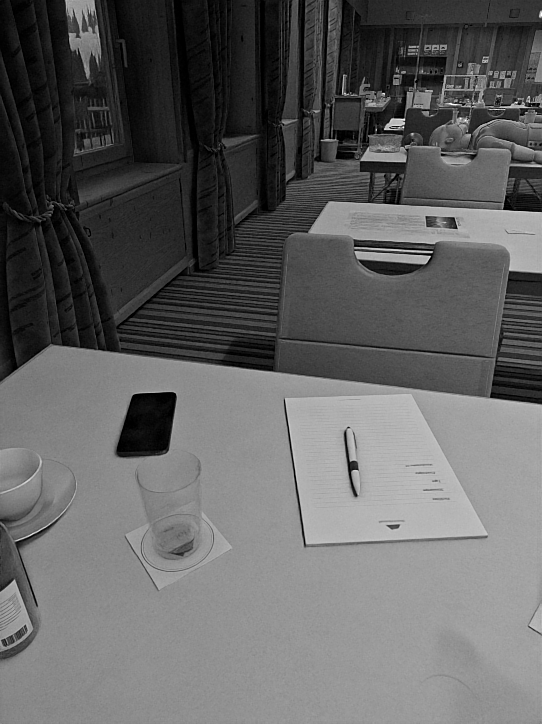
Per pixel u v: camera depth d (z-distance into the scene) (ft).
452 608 1.670
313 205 17.638
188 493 2.126
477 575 1.780
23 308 5.929
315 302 3.084
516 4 35.956
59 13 5.588
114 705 1.412
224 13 10.275
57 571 1.792
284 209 17.109
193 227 11.522
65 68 5.785
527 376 7.666
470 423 2.556
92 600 1.693
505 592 1.722
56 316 6.215
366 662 1.516
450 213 6.421
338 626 1.615
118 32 9.446
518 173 9.813
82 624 1.619
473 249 2.814
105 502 2.081
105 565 1.814
